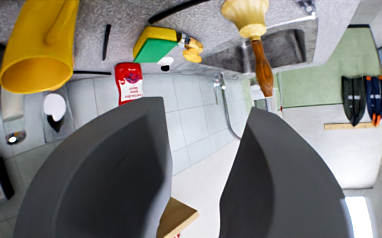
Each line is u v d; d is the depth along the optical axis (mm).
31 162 135
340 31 192
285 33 540
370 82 1048
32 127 145
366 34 832
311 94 1816
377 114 1054
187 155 563
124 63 278
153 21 159
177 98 532
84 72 225
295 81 1934
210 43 303
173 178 510
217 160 730
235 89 898
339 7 108
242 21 158
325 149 1829
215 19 199
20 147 109
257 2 137
